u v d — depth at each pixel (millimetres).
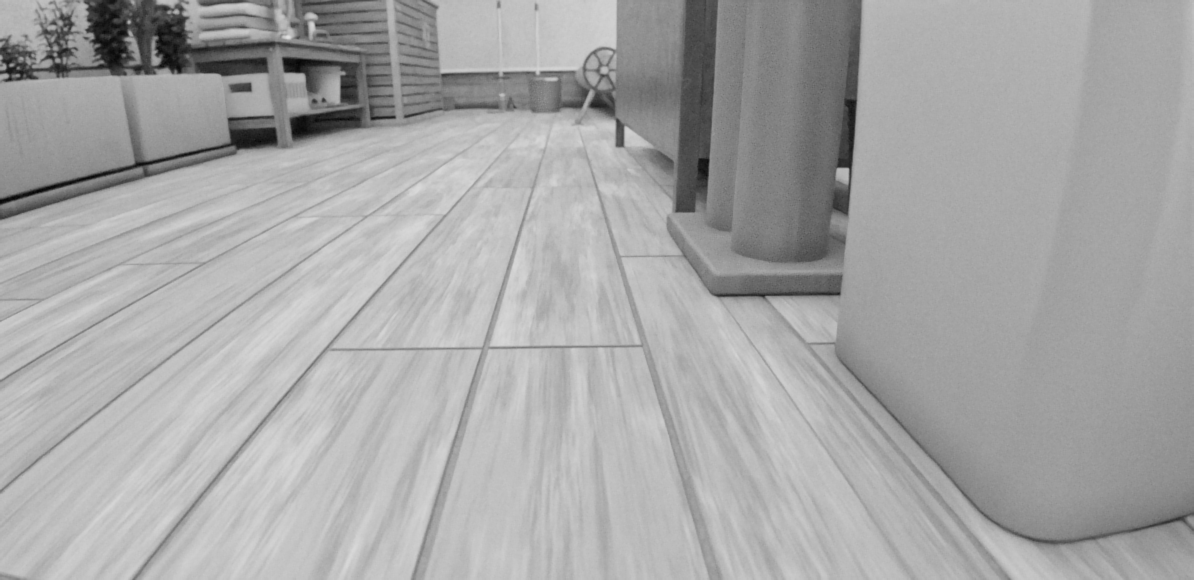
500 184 1442
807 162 651
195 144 2032
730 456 385
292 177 1625
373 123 3610
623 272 768
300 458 387
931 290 366
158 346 557
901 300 403
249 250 894
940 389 359
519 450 395
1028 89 268
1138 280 233
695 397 458
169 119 1877
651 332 578
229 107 2407
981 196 312
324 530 322
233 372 505
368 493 354
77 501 334
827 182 668
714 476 366
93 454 383
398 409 447
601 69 3247
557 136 2722
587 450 394
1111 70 218
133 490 348
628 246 882
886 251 421
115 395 463
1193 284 232
